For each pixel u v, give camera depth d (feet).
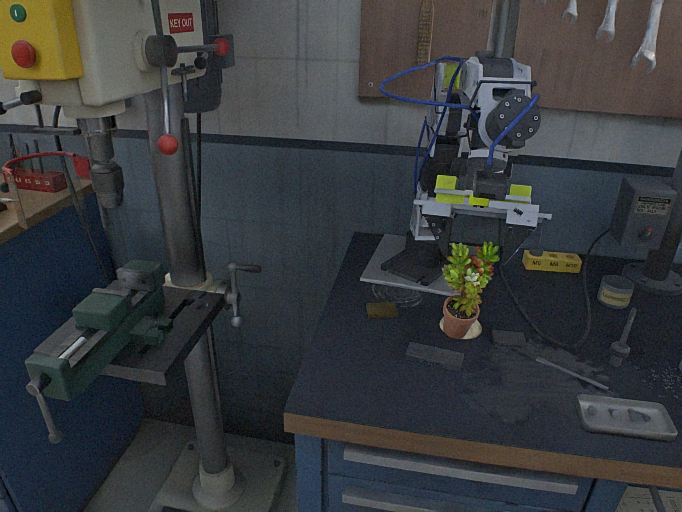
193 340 3.197
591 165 3.860
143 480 5.460
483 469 2.464
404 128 4.023
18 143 4.806
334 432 2.510
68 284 4.480
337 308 3.373
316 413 2.501
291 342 5.261
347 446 2.591
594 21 3.340
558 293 3.592
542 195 4.046
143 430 6.121
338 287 3.622
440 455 2.443
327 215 4.510
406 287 3.613
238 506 5.013
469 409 2.539
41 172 4.397
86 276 4.727
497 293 3.581
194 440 6.006
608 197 3.944
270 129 4.247
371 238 4.387
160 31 2.516
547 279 3.777
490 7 3.434
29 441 4.138
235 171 4.488
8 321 3.809
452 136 3.292
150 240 5.020
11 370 3.880
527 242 4.254
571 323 3.247
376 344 3.023
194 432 6.121
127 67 2.530
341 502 2.869
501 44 3.533
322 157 4.270
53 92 2.386
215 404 4.575
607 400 2.540
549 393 2.642
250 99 4.160
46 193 4.370
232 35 3.602
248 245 4.818
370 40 3.692
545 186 4.008
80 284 4.649
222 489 5.004
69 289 4.500
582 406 2.544
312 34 3.829
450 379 2.745
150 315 3.317
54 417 4.438
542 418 2.482
